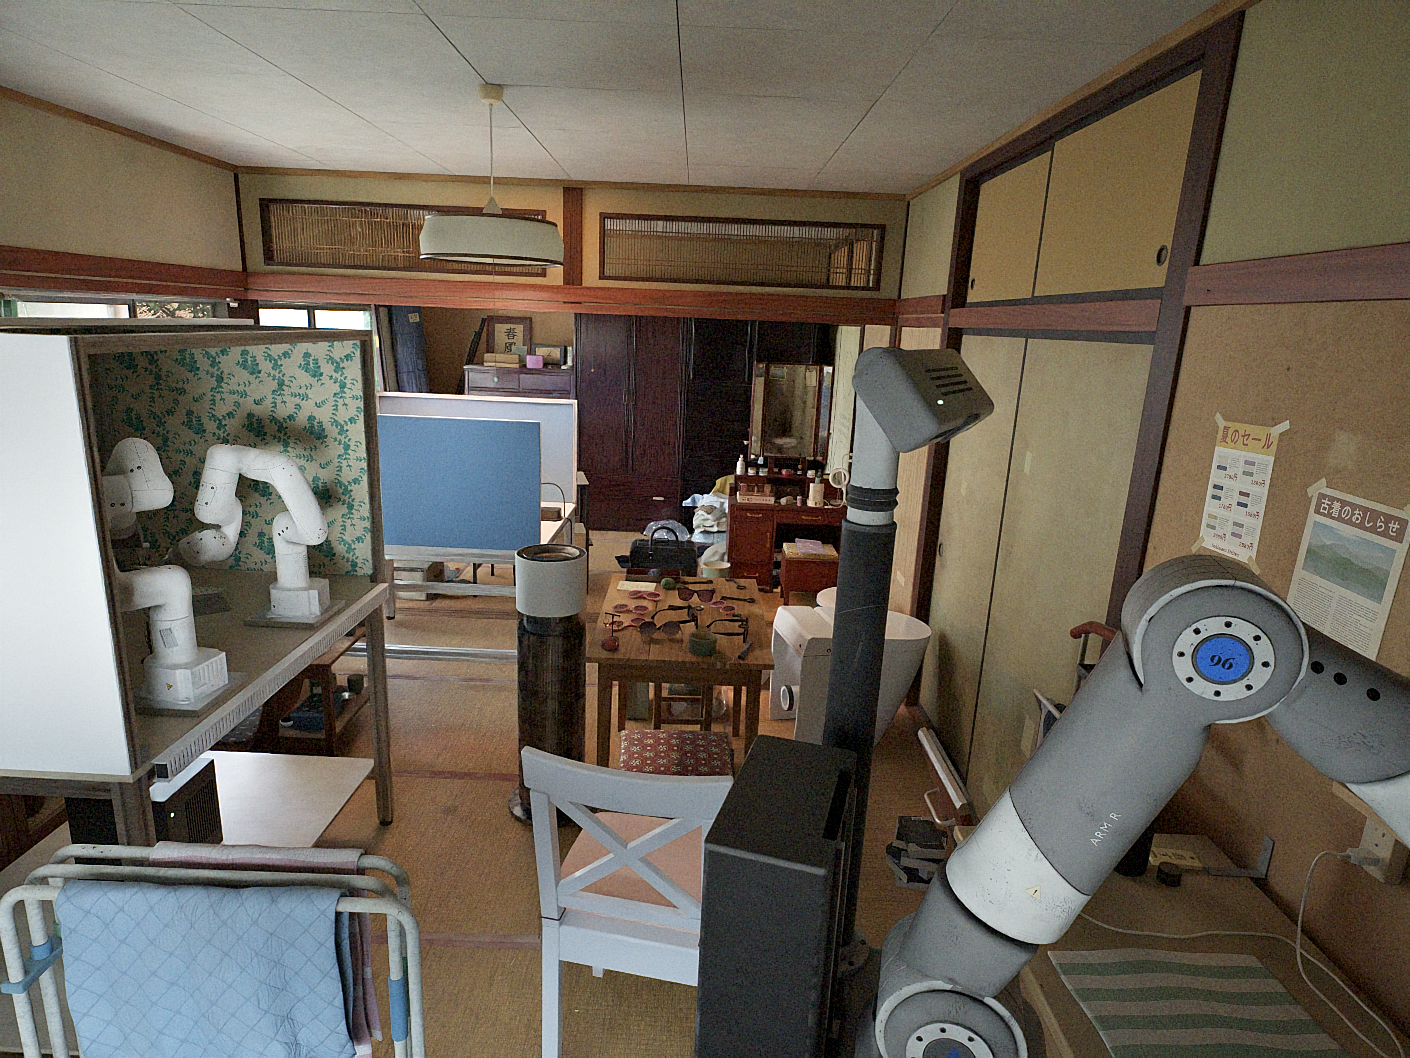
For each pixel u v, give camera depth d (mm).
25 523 1416
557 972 1838
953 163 3501
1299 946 1278
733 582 3443
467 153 3725
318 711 3232
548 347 7008
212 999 1167
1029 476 2685
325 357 2548
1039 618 2565
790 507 5409
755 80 2425
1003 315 2909
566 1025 2112
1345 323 1386
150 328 2511
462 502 3641
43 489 1400
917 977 687
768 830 672
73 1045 1729
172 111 3138
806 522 5448
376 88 2690
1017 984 714
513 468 3597
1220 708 562
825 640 3355
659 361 6677
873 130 2977
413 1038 1214
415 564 5149
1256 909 1433
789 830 673
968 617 3313
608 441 6842
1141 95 2086
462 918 2469
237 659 2051
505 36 2132
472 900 2546
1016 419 2810
